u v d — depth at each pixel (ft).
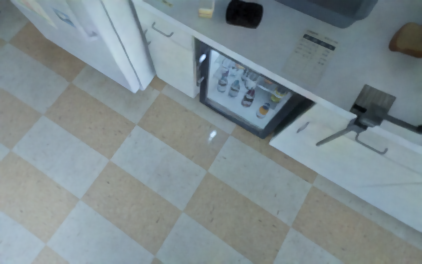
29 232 5.714
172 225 5.650
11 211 5.848
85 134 6.292
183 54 4.478
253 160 5.996
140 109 6.436
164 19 3.769
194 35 3.654
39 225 5.744
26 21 7.243
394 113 3.136
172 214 5.713
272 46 3.440
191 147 6.123
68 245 5.611
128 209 5.771
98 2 3.704
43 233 5.696
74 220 5.745
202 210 5.718
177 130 6.253
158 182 5.915
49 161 6.132
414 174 3.672
